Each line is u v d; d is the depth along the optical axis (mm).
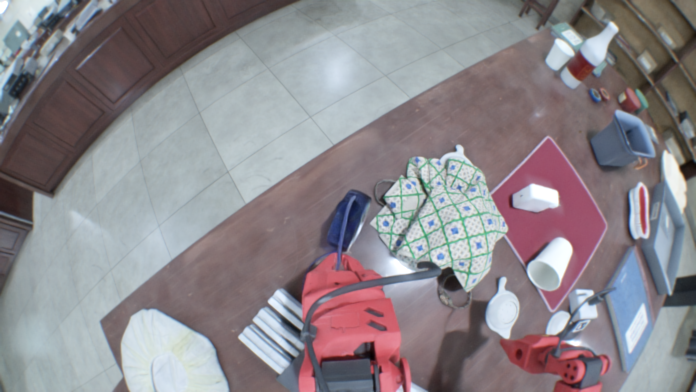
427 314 405
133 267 1253
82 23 849
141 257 1271
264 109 1514
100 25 919
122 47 1201
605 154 429
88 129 1456
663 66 764
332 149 508
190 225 1315
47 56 915
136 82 1535
